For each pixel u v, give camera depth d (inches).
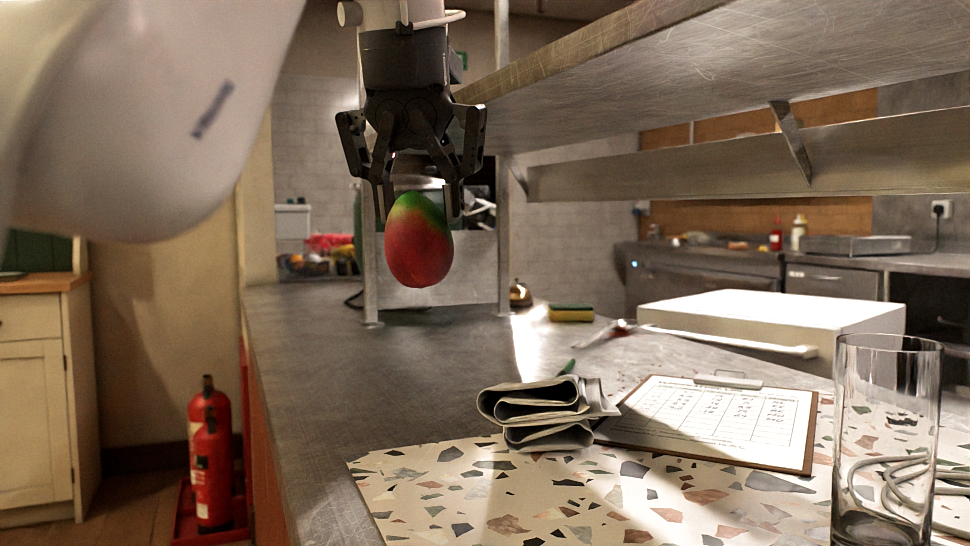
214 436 92.88
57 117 6.45
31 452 96.17
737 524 21.08
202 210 8.19
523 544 19.92
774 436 28.59
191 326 119.64
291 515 22.20
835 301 87.33
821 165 31.05
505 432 27.24
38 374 95.65
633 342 49.86
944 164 25.78
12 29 6.36
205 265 119.60
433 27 22.01
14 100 6.39
